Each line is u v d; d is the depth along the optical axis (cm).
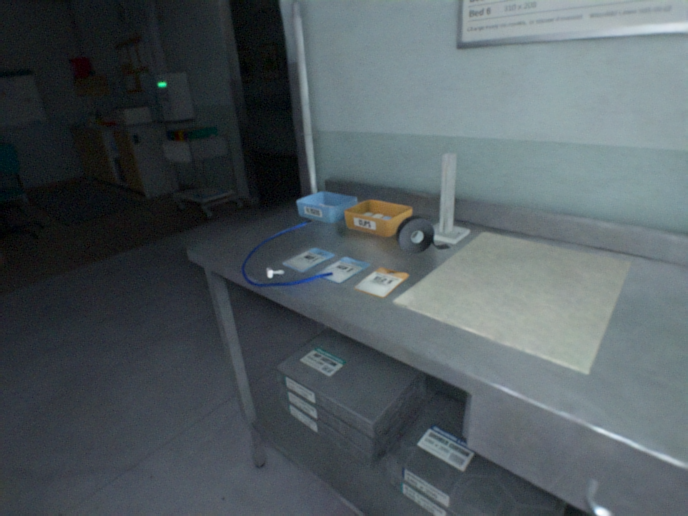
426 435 103.2
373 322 65.0
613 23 69.4
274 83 658.8
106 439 150.9
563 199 87.9
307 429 122.9
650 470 40.0
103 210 460.2
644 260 77.5
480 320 62.6
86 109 613.5
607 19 69.8
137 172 478.3
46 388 180.1
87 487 131.9
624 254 80.6
